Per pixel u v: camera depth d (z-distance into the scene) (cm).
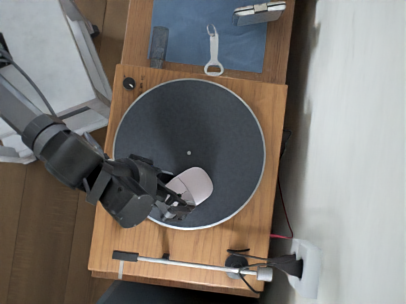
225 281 95.0
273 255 121.1
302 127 105.3
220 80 97.3
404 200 48.9
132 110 94.7
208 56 105.1
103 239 95.4
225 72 105.0
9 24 109.6
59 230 164.4
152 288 123.5
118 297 111.1
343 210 68.6
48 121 63.6
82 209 164.8
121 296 112.2
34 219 164.6
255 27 105.5
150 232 95.5
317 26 103.1
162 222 93.4
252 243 95.4
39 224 164.5
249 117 94.7
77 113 143.6
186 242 95.4
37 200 164.9
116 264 95.1
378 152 57.8
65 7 135.1
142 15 105.7
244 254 86.7
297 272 79.2
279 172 128.2
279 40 105.4
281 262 85.0
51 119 64.0
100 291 163.2
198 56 105.1
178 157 94.2
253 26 105.5
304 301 84.1
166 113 94.7
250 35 105.3
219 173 94.0
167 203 80.2
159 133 94.4
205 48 105.2
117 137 94.4
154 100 94.8
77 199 165.0
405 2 55.4
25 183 165.3
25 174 165.4
